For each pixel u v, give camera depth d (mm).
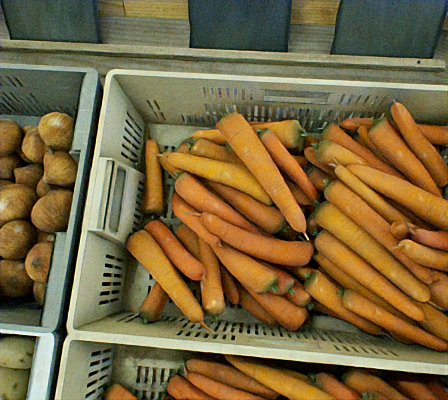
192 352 675
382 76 779
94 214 573
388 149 617
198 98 666
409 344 604
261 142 605
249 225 630
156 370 683
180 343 529
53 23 802
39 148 666
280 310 618
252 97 663
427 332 579
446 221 578
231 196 637
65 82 656
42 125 632
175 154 646
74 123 613
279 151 610
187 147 668
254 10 754
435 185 617
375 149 654
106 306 642
